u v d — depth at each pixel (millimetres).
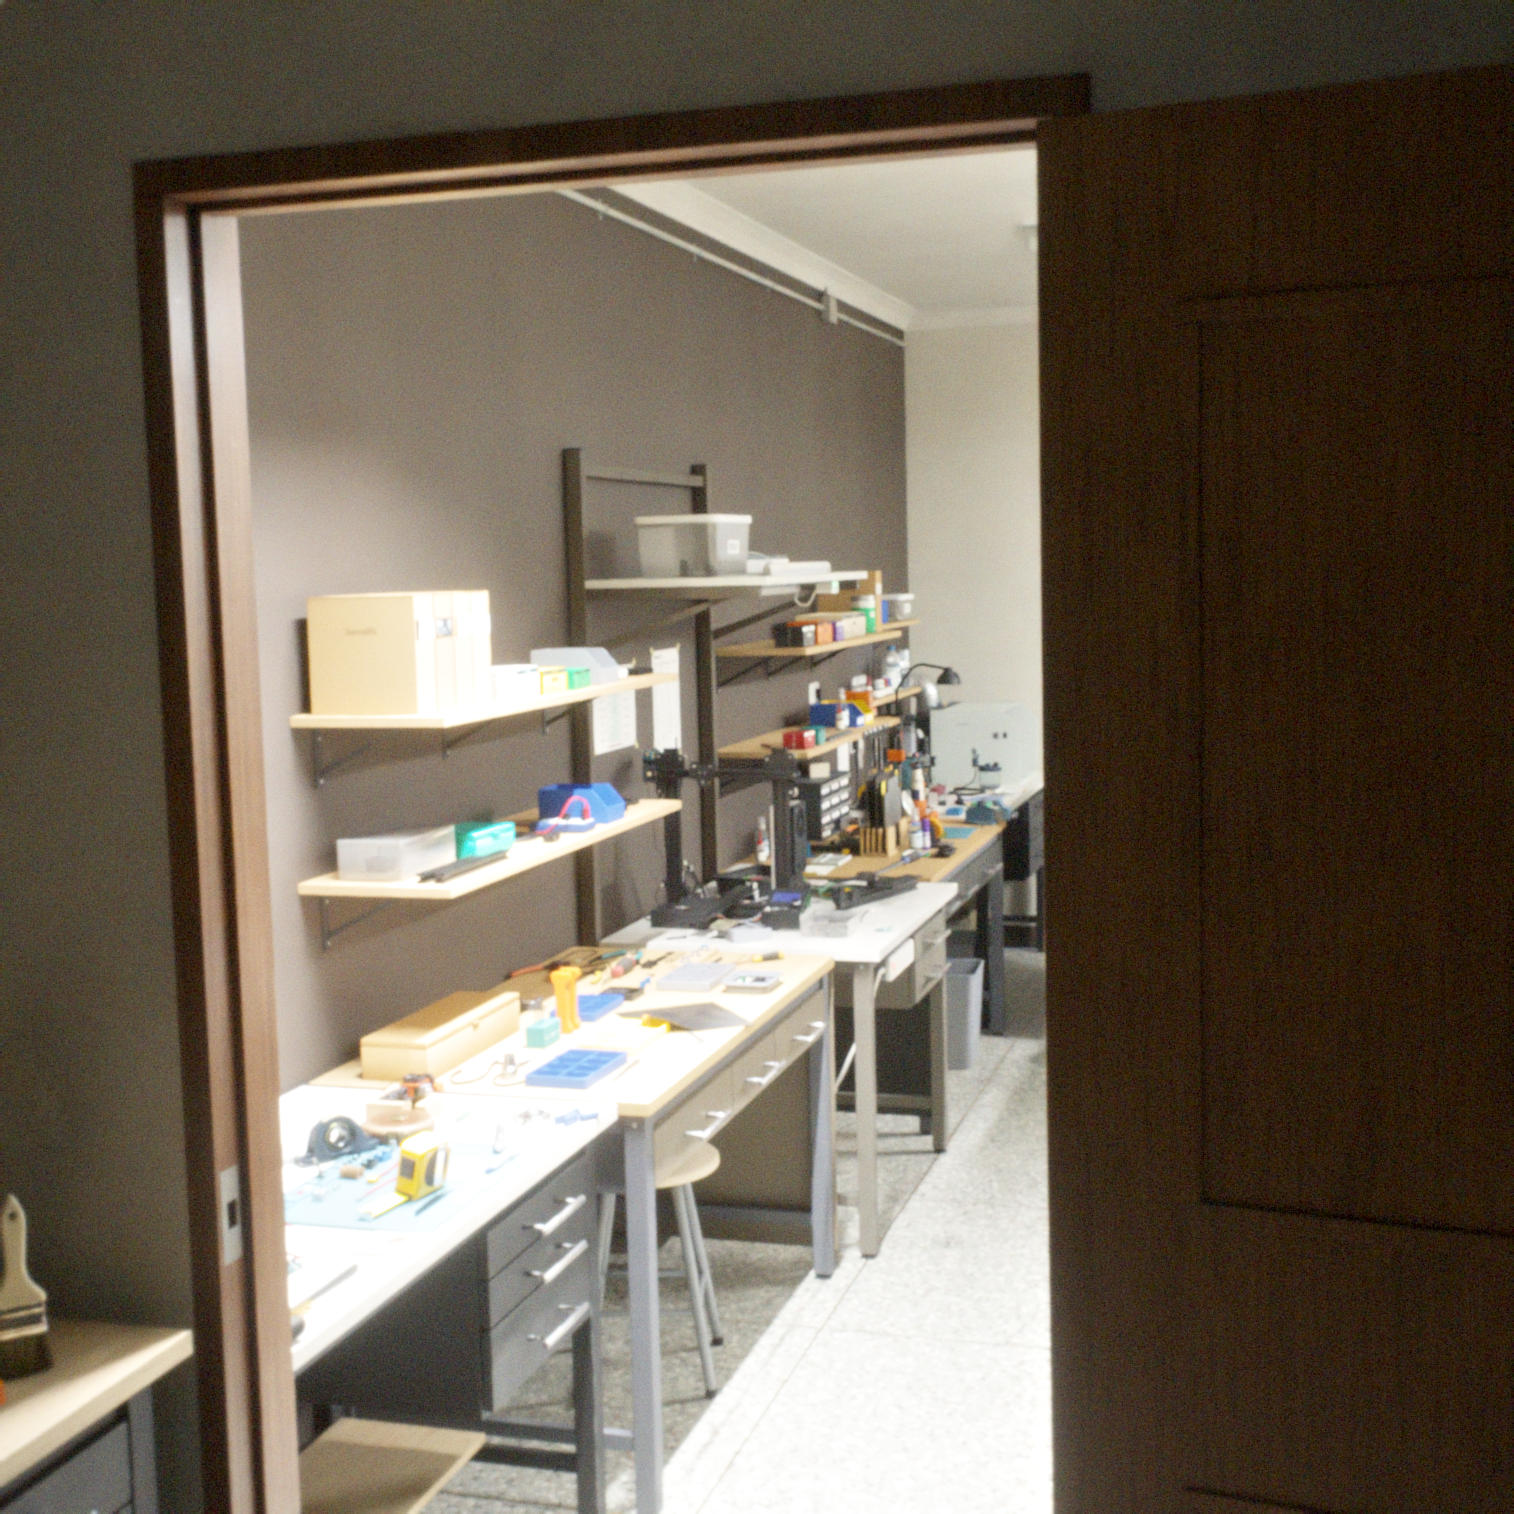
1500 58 1614
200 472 2032
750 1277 4645
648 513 5298
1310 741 1619
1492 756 1562
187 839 2033
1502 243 1522
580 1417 3366
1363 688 1597
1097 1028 1719
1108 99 1705
